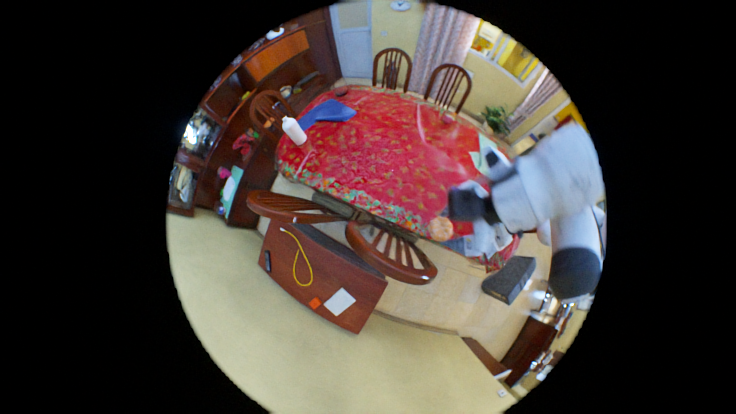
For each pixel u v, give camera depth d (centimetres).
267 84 57.5
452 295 125.0
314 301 68.8
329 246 90.8
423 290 125.2
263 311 44.0
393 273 26.1
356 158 57.7
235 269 50.3
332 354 46.2
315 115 60.5
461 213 15.4
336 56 104.2
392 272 26.1
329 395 19.6
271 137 67.1
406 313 121.7
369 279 74.3
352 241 30.2
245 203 94.0
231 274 43.7
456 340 98.3
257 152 84.9
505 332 117.1
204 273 21.6
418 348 77.1
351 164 57.3
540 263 132.4
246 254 73.6
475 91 106.7
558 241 6.9
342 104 61.9
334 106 61.6
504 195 11.7
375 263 26.6
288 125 41.9
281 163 56.3
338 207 83.9
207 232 42.2
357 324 70.4
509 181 10.8
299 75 87.0
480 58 50.7
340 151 58.0
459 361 62.0
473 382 34.0
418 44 65.5
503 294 86.8
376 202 55.6
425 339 93.0
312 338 50.5
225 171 65.7
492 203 15.1
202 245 30.4
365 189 56.1
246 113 59.9
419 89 143.9
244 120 63.3
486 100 109.8
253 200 27.1
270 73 39.8
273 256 72.9
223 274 37.0
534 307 121.9
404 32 50.8
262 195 38.6
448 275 127.5
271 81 59.0
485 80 79.5
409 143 59.6
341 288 72.1
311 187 55.7
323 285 72.7
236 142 58.5
